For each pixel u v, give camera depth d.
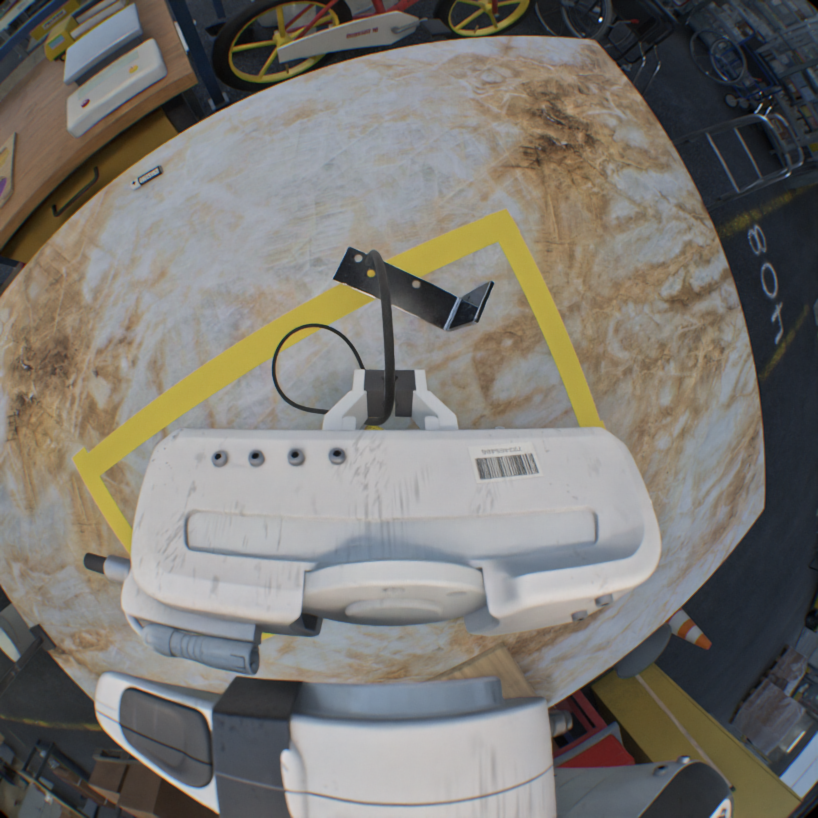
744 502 0.599
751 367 0.553
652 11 0.599
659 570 0.558
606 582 0.090
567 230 0.448
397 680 0.489
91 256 0.345
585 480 0.126
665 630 1.249
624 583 0.090
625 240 0.465
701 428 0.534
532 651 0.526
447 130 0.405
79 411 0.367
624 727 1.299
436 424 0.153
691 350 0.510
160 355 0.383
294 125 0.373
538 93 0.416
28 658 0.290
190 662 0.431
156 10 0.280
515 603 0.090
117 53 0.263
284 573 0.099
